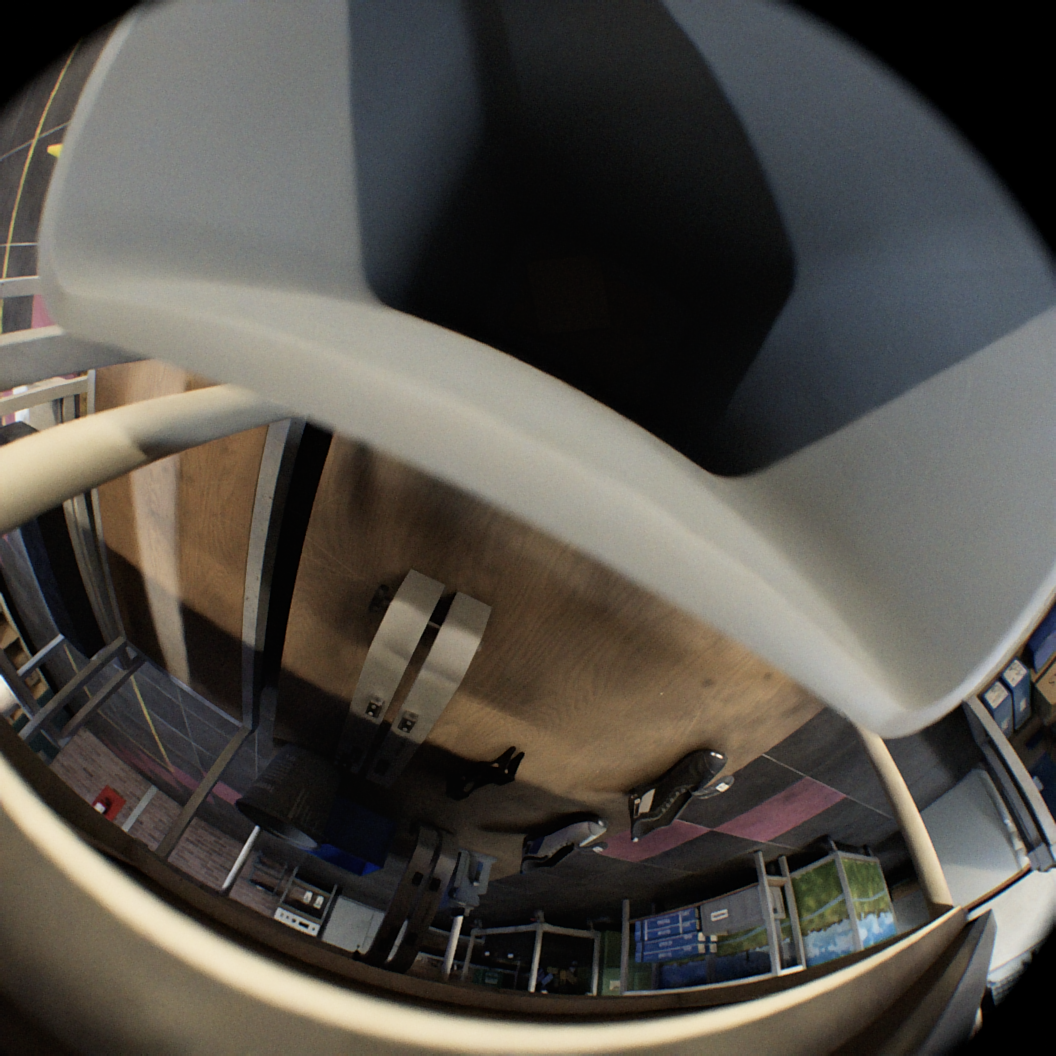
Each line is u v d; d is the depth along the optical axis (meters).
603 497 0.070
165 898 0.277
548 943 2.138
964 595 0.073
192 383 0.494
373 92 0.097
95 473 0.136
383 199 0.188
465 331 0.356
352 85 0.084
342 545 0.623
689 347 0.448
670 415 0.444
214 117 0.056
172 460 0.586
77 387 0.552
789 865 1.480
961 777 0.849
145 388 0.509
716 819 1.207
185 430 0.191
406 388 0.066
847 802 1.052
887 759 0.373
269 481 0.571
